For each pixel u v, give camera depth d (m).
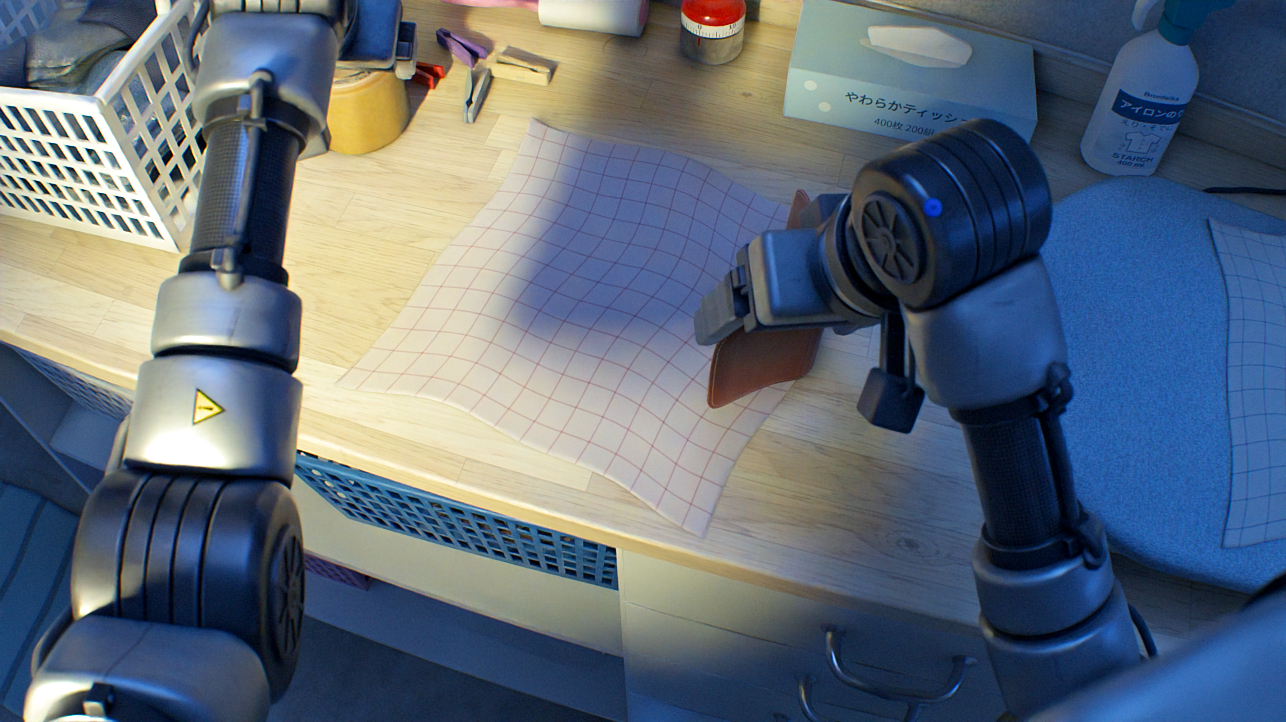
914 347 0.442
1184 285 0.692
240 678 0.329
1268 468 0.603
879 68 0.854
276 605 0.370
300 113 0.458
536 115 0.904
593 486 0.701
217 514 0.366
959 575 0.660
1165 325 0.671
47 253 0.827
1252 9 0.769
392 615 1.460
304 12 0.465
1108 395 0.639
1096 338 0.665
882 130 0.883
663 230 0.826
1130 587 0.648
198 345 0.406
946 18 0.912
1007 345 0.408
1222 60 0.829
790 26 0.971
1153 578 0.651
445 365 0.755
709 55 0.929
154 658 0.313
